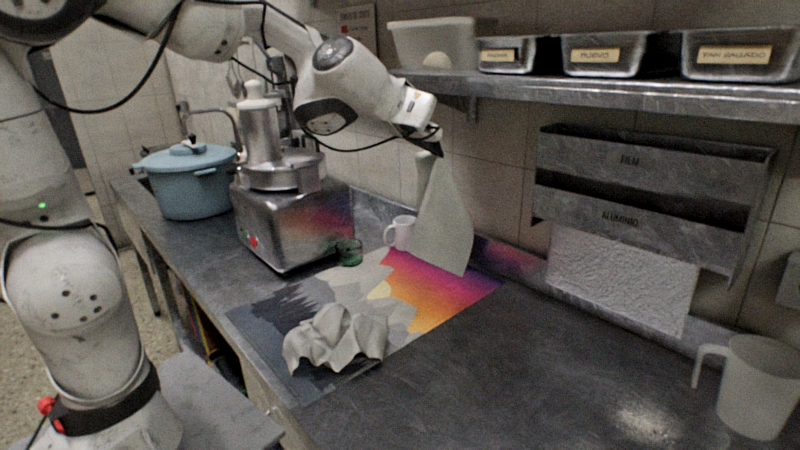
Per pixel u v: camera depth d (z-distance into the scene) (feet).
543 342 3.042
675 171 2.409
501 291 3.683
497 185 3.791
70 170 1.654
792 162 2.237
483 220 4.035
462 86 2.517
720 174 2.249
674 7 2.443
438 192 2.925
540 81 2.131
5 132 1.422
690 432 2.309
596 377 2.710
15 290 1.444
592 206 2.848
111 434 1.899
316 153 4.254
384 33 4.365
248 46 6.905
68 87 9.638
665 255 2.578
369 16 4.417
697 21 2.380
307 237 4.016
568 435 2.316
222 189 5.519
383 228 5.029
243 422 2.315
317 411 2.519
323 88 2.126
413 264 4.175
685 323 2.801
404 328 3.233
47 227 1.592
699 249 2.425
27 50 1.498
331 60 2.013
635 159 2.555
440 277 3.927
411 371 2.808
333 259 4.327
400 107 2.308
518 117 3.436
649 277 2.713
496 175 3.769
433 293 3.675
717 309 2.707
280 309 3.510
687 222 2.434
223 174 5.481
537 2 3.055
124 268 10.285
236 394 2.506
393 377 2.762
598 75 2.038
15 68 1.472
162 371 2.703
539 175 3.152
